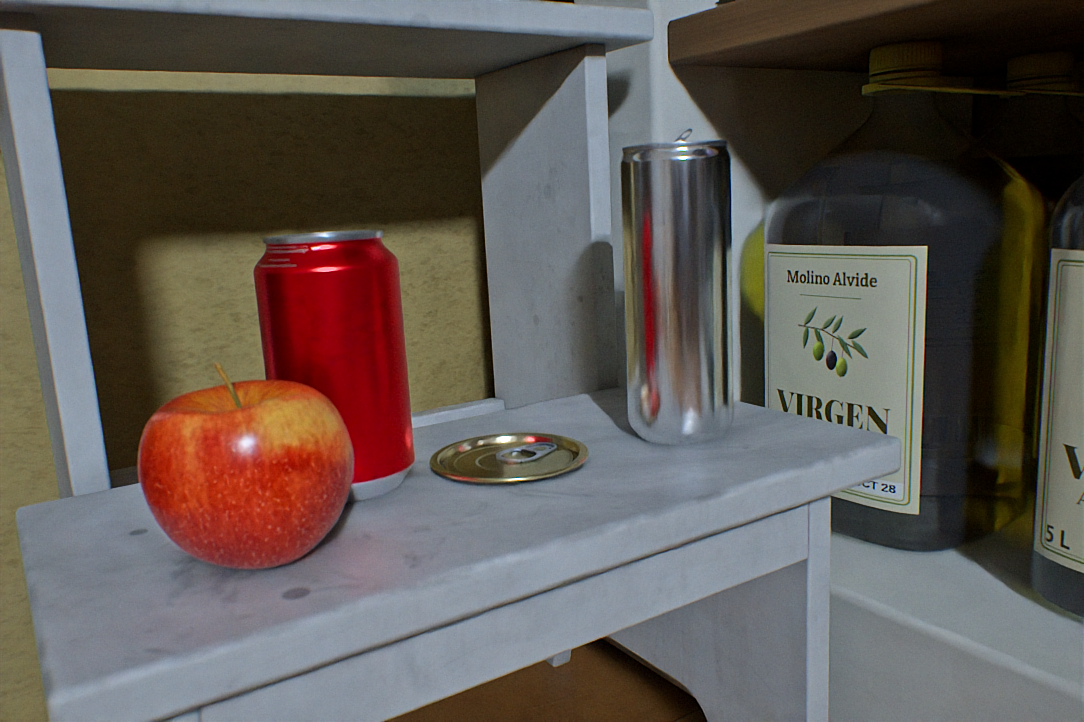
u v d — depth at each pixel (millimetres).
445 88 759
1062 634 468
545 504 390
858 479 446
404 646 344
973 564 558
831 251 572
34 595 325
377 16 472
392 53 567
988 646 461
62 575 341
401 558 339
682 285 446
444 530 366
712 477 414
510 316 701
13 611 632
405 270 762
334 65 602
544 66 610
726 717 550
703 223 441
